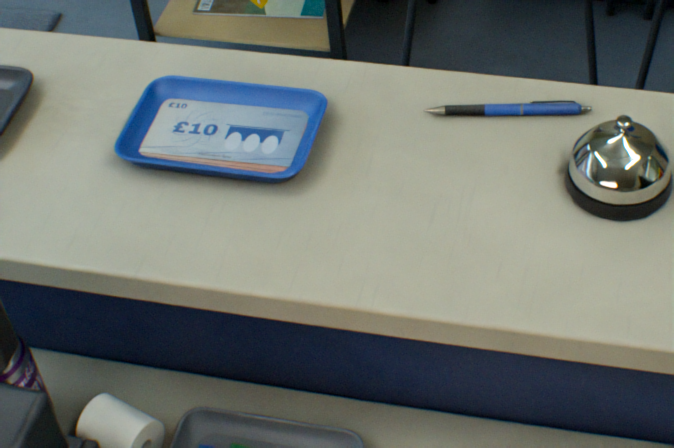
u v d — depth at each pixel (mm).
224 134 1051
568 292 913
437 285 924
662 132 1035
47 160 1045
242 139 1045
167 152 1037
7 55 1155
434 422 1073
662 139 1029
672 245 942
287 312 933
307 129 1049
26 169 1038
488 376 1035
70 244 972
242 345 1080
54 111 1092
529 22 2949
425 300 914
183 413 1091
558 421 1058
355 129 1055
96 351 1136
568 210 974
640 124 975
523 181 1000
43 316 1117
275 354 1078
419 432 1066
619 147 951
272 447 1056
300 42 2688
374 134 1050
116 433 1024
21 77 1111
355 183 1008
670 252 937
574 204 979
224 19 2762
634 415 1030
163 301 958
